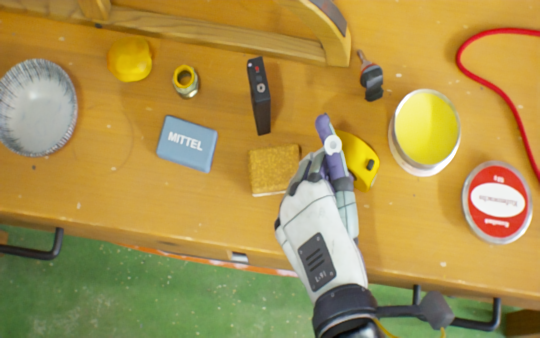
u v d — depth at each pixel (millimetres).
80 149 913
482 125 923
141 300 1667
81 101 926
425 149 885
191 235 892
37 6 928
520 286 881
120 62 893
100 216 896
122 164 910
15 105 913
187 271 1681
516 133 921
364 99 929
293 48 918
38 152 897
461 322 951
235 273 1681
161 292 1671
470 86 933
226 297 1669
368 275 951
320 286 676
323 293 668
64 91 917
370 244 891
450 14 953
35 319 1657
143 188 904
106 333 1652
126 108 925
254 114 892
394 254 888
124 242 1015
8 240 1694
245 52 934
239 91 930
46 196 901
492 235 881
